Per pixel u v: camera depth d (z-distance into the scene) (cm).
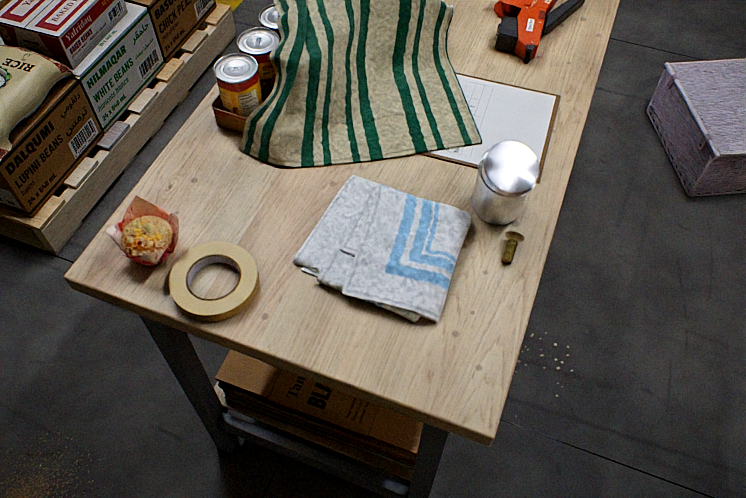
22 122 188.6
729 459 172.6
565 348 191.1
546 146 114.1
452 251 97.9
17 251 210.1
